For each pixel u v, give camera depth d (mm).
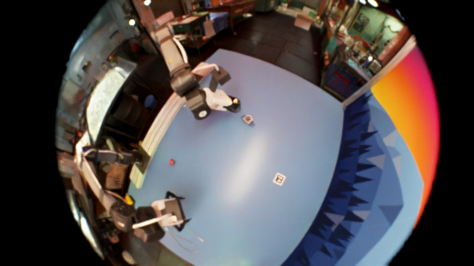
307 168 524
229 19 1891
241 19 2108
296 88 668
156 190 461
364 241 100
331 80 1364
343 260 108
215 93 400
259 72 698
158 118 557
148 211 190
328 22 1644
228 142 557
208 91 375
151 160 511
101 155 180
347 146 487
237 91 646
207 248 376
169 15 1088
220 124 584
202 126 579
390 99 212
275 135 573
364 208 200
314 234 351
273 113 609
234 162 529
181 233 394
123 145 1159
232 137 565
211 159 530
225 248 385
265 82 672
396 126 171
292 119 601
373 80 321
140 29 995
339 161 507
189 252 351
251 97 635
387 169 174
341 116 623
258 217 450
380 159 228
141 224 118
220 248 383
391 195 109
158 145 539
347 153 465
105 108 533
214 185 494
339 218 289
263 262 351
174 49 234
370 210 167
